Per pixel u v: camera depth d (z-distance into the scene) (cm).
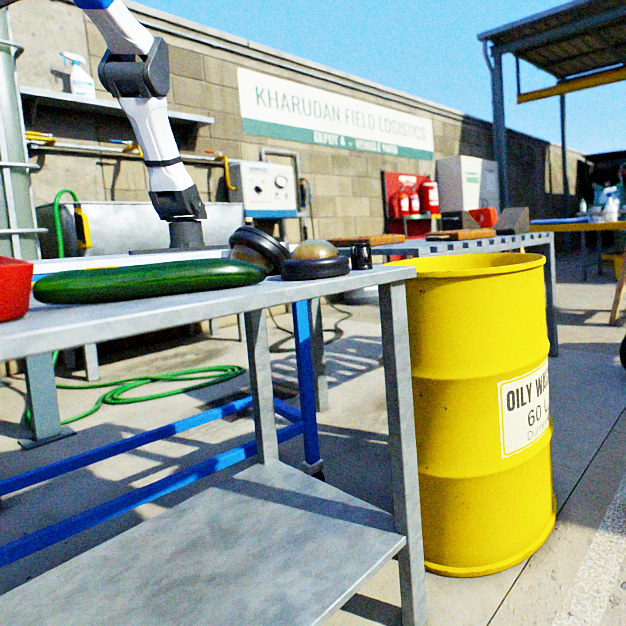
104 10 73.6
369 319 303.8
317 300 151.5
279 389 178.1
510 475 79.7
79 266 70.6
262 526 70.5
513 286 78.9
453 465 77.2
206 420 109.8
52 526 69.2
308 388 102.5
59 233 178.2
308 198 323.7
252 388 89.1
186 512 75.1
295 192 349.2
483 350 76.4
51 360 142.0
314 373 151.9
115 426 149.6
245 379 191.3
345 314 326.0
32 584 60.9
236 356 228.2
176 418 153.6
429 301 75.6
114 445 95.6
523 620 69.3
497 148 585.6
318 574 60.0
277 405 113.2
